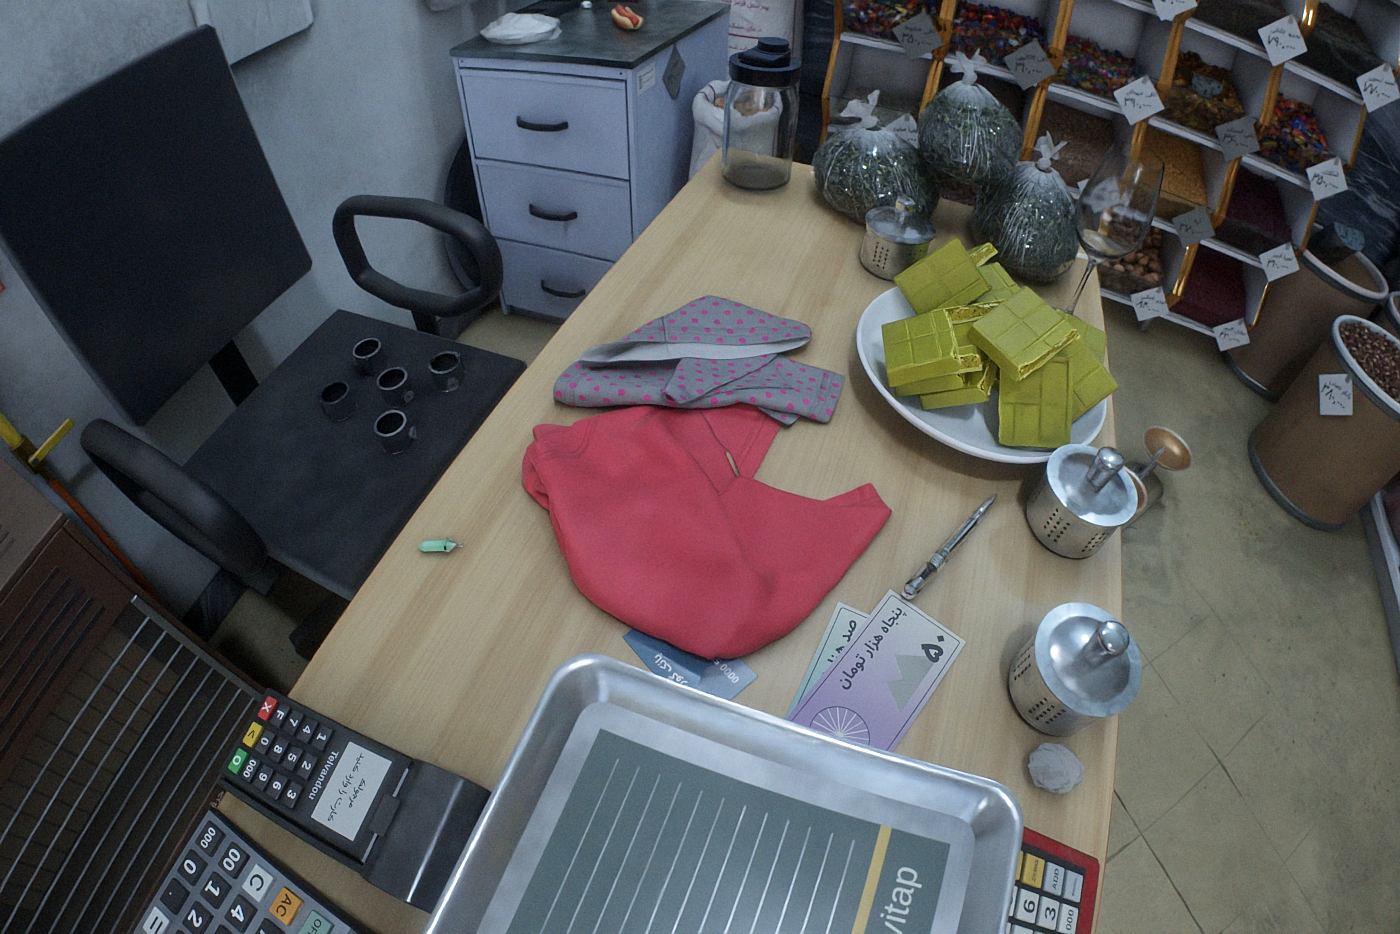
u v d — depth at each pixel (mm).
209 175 793
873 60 1914
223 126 787
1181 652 1232
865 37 1629
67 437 787
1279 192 1561
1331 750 1056
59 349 738
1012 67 1474
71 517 821
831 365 654
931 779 280
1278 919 850
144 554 985
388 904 337
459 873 245
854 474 567
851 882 260
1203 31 1237
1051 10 1485
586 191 1428
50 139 548
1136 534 1431
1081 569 509
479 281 1750
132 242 708
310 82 1031
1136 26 1503
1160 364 1850
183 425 1016
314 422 952
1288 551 1401
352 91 1136
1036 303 552
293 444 923
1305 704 1132
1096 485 482
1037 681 401
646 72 1230
